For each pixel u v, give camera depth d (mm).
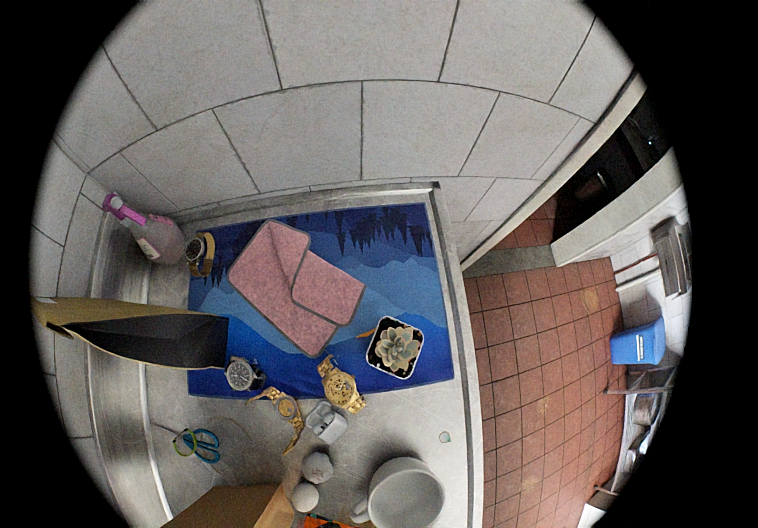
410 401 355
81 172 214
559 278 1351
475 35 185
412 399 356
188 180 353
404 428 342
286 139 324
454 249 419
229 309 393
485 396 1154
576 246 1161
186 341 284
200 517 186
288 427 340
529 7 129
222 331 363
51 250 156
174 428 323
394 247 428
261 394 306
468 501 295
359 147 361
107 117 172
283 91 248
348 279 399
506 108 284
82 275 235
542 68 205
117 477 174
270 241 427
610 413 1032
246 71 210
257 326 386
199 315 301
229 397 349
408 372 307
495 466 1024
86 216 243
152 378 348
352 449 332
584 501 805
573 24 120
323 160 379
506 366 1198
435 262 421
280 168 381
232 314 390
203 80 201
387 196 459
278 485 300
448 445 331
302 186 437
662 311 787
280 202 445
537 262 1380
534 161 397
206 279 408
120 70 128
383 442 335
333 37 193
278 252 409
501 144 360
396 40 200
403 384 362
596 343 1209
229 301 397
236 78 214
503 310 1293
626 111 195
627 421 762
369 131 331
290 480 312
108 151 222
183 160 308
